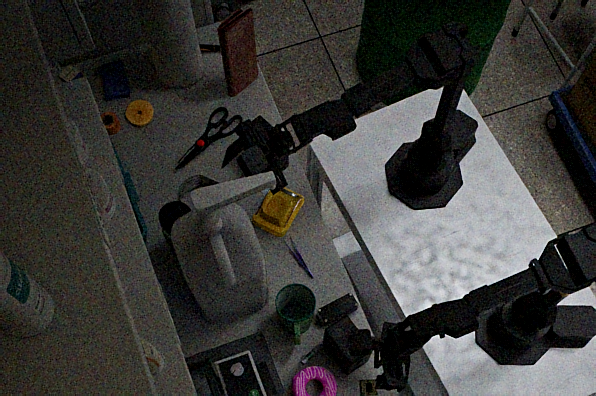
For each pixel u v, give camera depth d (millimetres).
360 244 1454
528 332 1278
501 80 2472
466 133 1425
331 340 1153
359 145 1472
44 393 440
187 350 1237
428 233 1421
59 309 456
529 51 2509
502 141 2405
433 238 1418
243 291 1123
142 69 1393
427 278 1394
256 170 1032
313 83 2447
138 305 774
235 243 1037
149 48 1297
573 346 1354
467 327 954
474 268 1403
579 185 2367
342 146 1470
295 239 1302
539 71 2487
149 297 777
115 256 789
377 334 1991
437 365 1345
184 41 1259
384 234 1418
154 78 1388
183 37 1248
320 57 2477
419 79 1022
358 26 2518
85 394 441
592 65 2071
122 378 444
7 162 484
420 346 1011
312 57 2476
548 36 2359
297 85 2442
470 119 1434
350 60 2477
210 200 906
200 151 1338
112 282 462
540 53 2508
